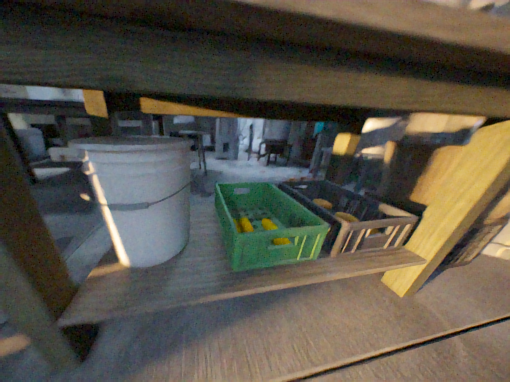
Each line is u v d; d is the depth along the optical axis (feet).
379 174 5.618
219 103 1.959
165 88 0.689
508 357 1.372
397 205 2.395
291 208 1.891
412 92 0.914
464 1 0.746
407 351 1.388
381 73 0.837
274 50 0.708
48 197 4.022
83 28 0.573
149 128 4.727
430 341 1.489
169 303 1.152
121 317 1.564
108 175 1.007
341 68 0.790
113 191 1.083
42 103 3.982
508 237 2.404
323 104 0.859
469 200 1.371
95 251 2.364
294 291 1.874
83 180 5.315
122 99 1.764
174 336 1.435
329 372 1.257
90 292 1.204
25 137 8.742
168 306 1.161
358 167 6.331
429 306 1.760
